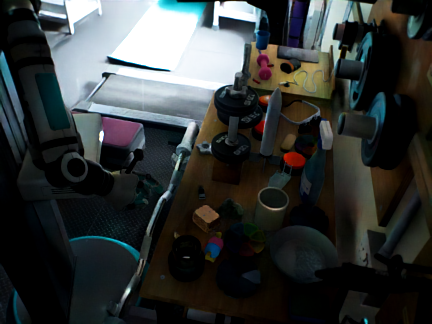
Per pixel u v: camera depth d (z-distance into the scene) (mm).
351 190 1280
